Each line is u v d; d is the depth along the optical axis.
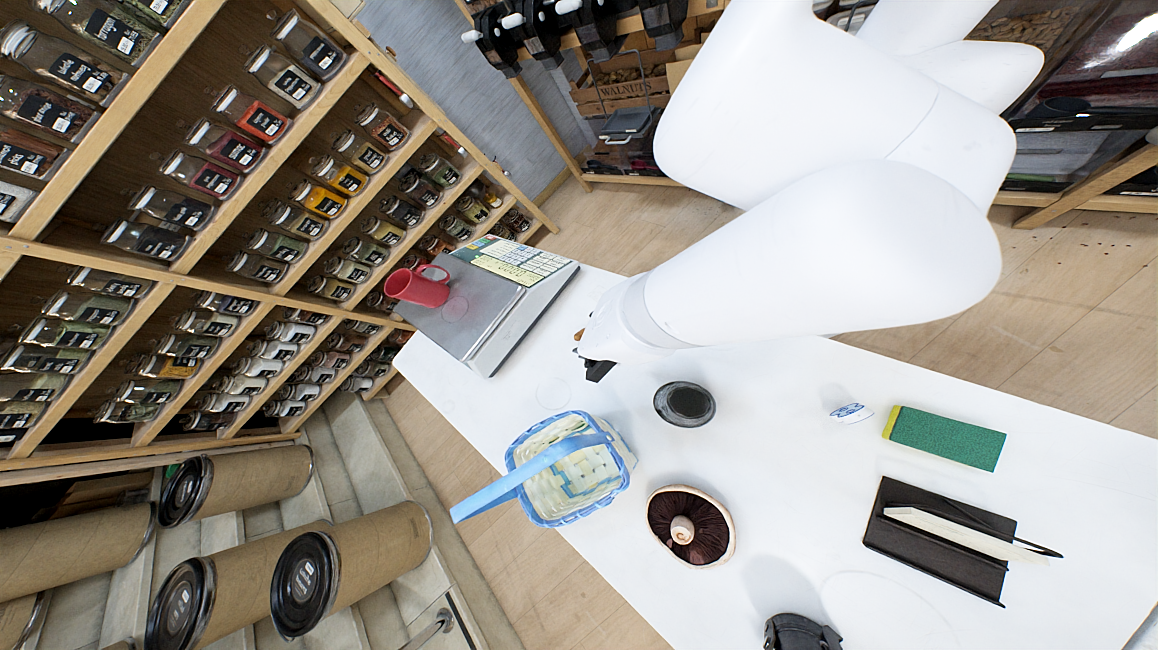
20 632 1.137
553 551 1.227
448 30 1.196
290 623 0.973
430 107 1.063
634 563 0.436
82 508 1.473
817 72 0.098
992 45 0.240
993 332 0.904
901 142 0.106
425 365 0.797
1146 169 0.761
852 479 0.369
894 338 0.999
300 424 1.705
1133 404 0.753
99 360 1.001
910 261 0.078
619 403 0.530
